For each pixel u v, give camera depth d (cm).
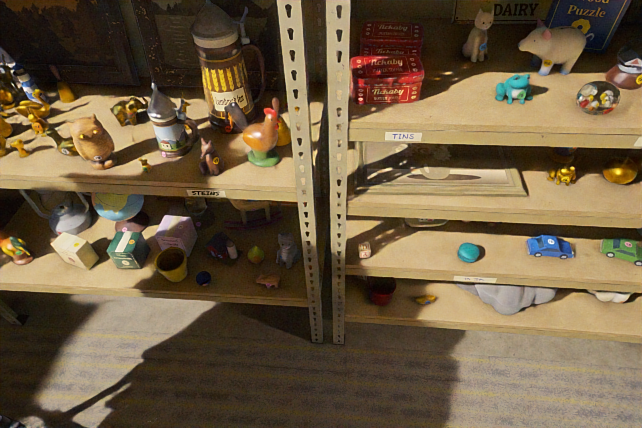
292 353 157.9
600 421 141.0
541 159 111.3
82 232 159.8
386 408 144.6
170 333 164.7
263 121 118.7
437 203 102.2
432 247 126.0
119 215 147.0
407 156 112.3
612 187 104.1
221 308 171.1
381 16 120.0
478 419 141.8
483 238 127.7
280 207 156.4
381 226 131.8
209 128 117.2
